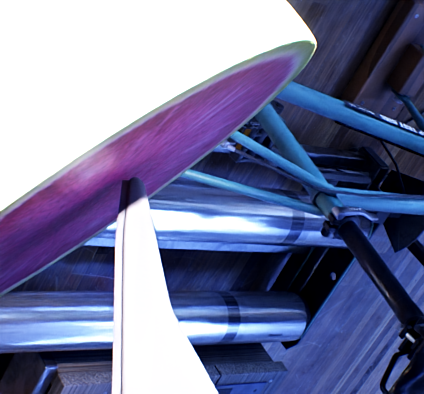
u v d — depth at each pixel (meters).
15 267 0.162
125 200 0.146
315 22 1.979
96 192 0.146
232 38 0.125
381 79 2.123
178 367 0.120
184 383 0.118
